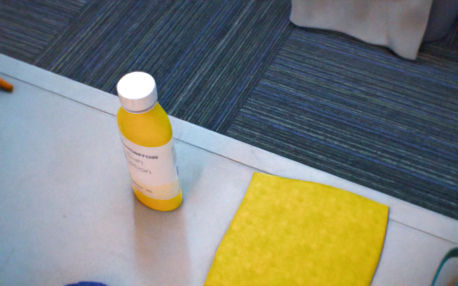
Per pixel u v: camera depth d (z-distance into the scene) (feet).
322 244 2.318
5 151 2.629
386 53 6.325
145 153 2.174
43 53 6.500
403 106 5.916
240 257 2.297
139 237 2.368
